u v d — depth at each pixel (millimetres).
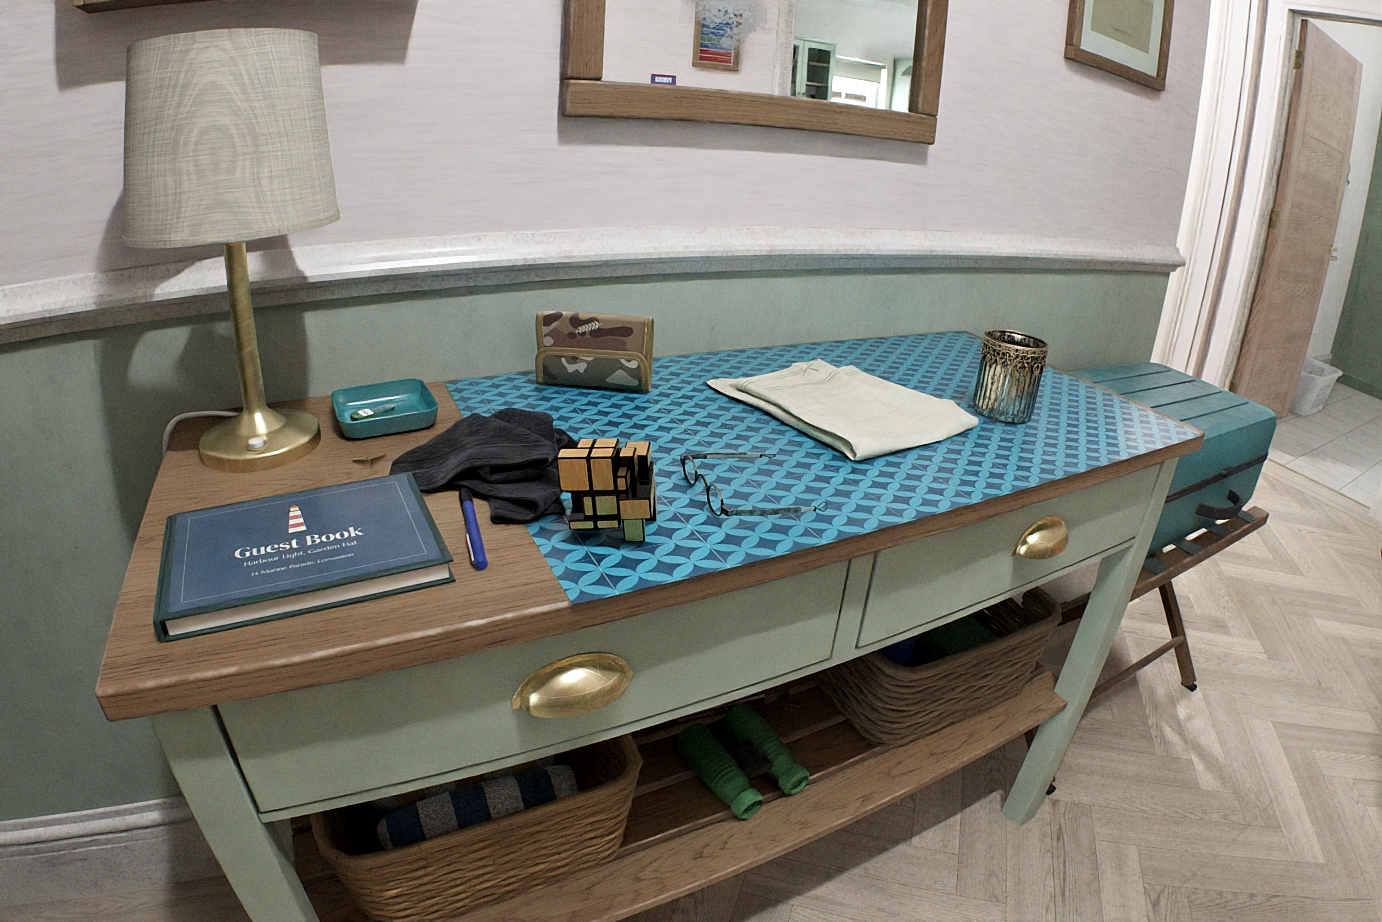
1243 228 2825
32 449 700
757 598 642
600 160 906
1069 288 1431
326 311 823
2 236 606
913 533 671
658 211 969
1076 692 1101
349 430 731
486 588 529
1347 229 3985
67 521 749
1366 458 3095
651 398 896
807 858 1184
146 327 726
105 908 896
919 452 795
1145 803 1263
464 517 608
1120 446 848
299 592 472
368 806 863
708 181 984
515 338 948
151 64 483
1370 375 4233
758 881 1139
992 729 1066
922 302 1250
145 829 925
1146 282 1567
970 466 769
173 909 933
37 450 704
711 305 1063
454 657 495
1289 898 1002
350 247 802
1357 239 4157
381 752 525
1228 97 2719
